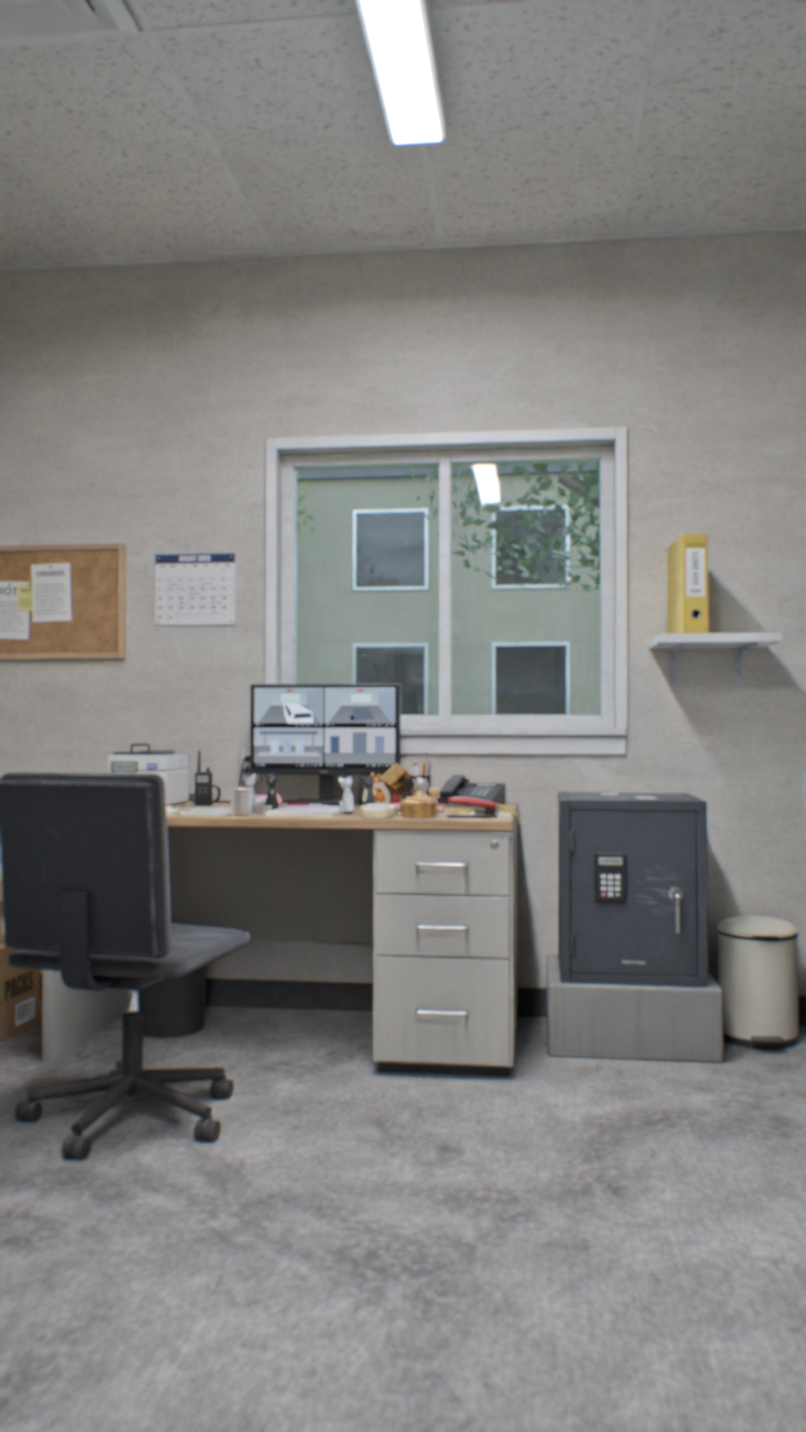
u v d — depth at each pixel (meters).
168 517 3.975
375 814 3.153
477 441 3.830
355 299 3.906
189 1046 3.428
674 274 3.773
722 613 3.734
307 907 3.855
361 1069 3.201
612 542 3.851
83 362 4.024
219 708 3.939
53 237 3.797
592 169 3.329
